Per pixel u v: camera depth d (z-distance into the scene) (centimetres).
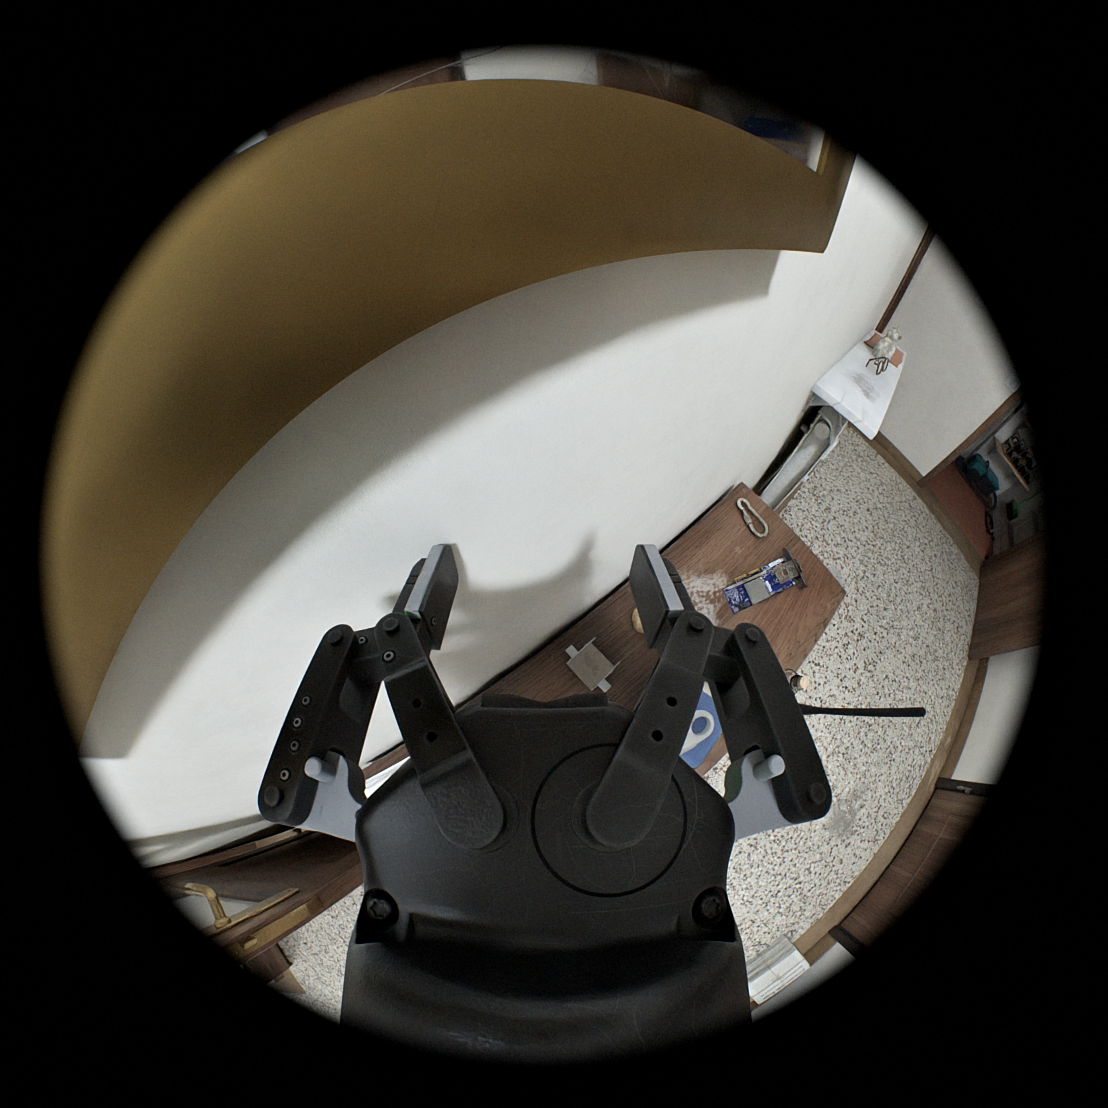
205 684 7.5
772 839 69.9
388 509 9.2
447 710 5.7
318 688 6.2
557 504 16.0
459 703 42.5
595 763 5.3
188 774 9.4
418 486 9.3
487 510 12.7
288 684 11.8
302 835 66.6
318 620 10.4
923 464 107.7
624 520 25.0
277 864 35.4
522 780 5.1
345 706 7.7
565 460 13.4
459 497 11.0
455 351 6.6
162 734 6.4
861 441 138.8
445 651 22.1
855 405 35.6
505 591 20.5
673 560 44.7
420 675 6.3
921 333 65.5
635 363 10.9
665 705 5.7
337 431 6.2
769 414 31.5
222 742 10.5
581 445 13.3
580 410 11.3
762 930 48.8
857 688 86.6
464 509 11.7
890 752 68.4
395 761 37.2
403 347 5.7
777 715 5.5
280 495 6.1
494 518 13.4
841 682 90.1
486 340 6.8
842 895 44.0
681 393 14.8
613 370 10.5
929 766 55.5
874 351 41.8
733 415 22.9
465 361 7.0
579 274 6.5
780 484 73.8
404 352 5.8
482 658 30.1
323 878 26.6
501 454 10.7
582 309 7.5
